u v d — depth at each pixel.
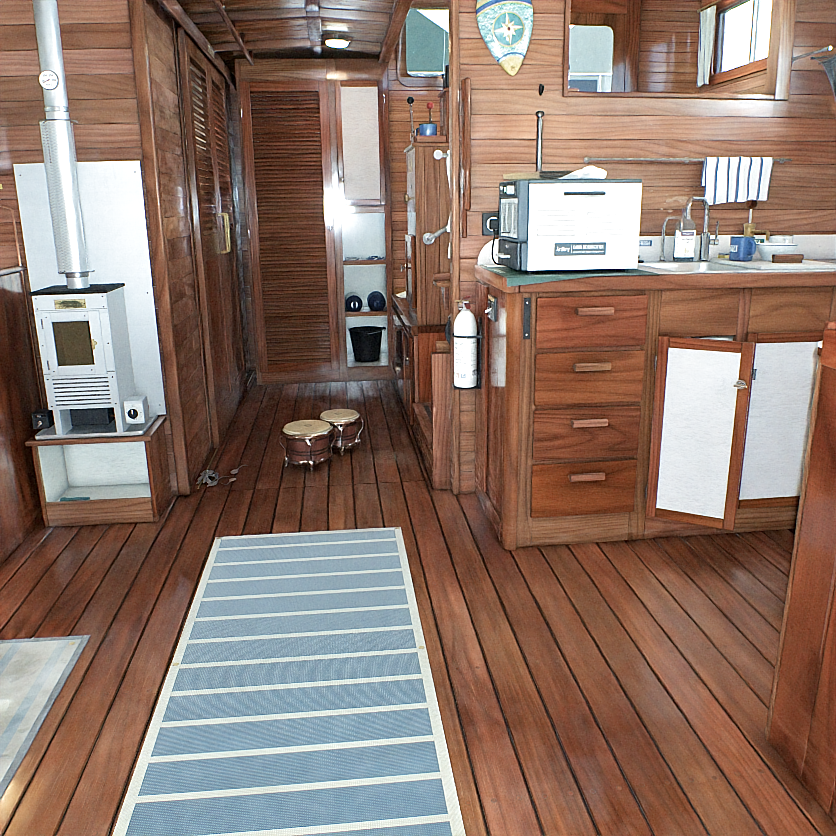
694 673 1.952
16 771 1.632
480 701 1.861
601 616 2.236
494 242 2.912
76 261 2.749
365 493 3.226
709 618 2.210
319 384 5.199
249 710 1.833
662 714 1.797
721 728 1.741
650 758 1.653
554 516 2.656
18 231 2.868
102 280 2.939
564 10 2.718
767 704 1.821
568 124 2.832
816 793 1.506
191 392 3.410
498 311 2.616
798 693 1.563
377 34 4.099
